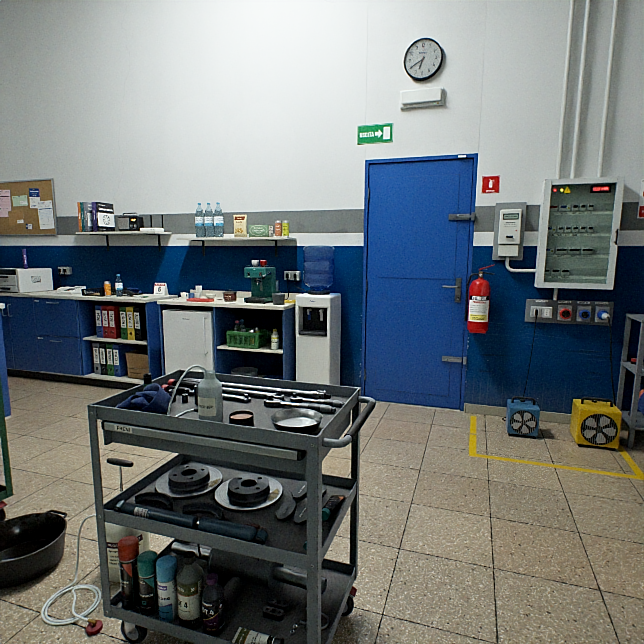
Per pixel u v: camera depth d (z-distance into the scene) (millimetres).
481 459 2952
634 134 3179
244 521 1440
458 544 2086
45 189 4890
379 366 4025
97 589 1784
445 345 3816
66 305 4402
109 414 1367
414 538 2128
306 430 1235
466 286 3576
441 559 1983
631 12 3083
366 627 1620
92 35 4439
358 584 1830
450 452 3054
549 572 1906
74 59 4545
